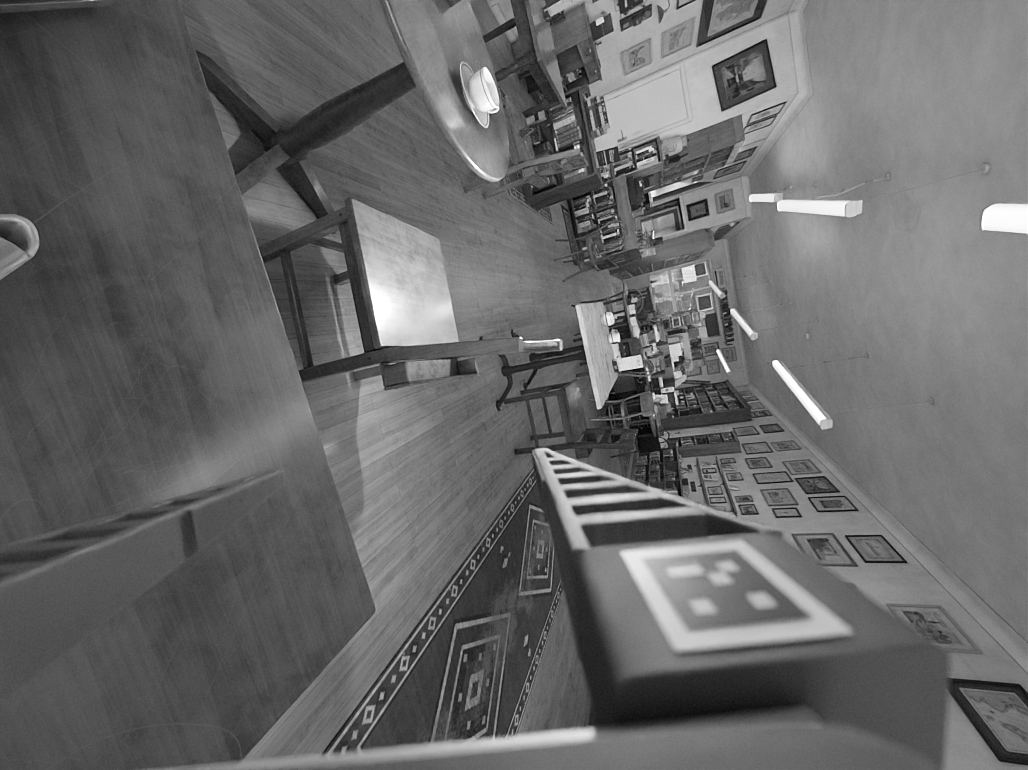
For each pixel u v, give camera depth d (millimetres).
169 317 300
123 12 304
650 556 53
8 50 242
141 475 269
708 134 5804
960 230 3170
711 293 13193
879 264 4401
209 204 342
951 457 3774
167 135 319
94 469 248
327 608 382
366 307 951
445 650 1664
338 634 388
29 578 63
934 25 3048
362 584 425
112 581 75
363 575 428
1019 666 3179
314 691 1112
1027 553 3073
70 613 68
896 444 4723
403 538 1551
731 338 12994
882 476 5210
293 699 337
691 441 8958
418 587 1583
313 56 1533
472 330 2413
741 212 9235
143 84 309
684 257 10740
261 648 321
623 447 2424
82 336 253
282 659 334
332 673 1173
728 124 5694
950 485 3861
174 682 266
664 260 10200
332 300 1418
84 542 75
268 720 316
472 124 1011
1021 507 3055
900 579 4280
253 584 323
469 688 1774
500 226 3192
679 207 10602
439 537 1765
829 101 4826
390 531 1492
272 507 349
